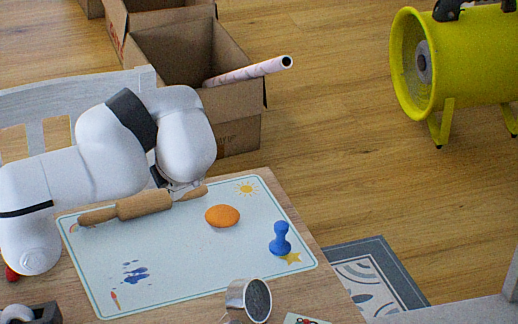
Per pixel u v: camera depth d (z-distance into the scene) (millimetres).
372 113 3964
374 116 3951
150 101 1591
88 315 2095
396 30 3869
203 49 3944
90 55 4180
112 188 1568
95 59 4161
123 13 3917
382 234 3474
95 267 2191
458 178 3701
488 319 2551
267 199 2368
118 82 2402
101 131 1568
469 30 3669
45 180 1541
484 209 3584
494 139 3873
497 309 2576
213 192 2379
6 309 2016
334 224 3501
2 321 2018
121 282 2161
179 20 3937
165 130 1592
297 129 3875
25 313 2009
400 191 3638
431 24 3664
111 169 1560
